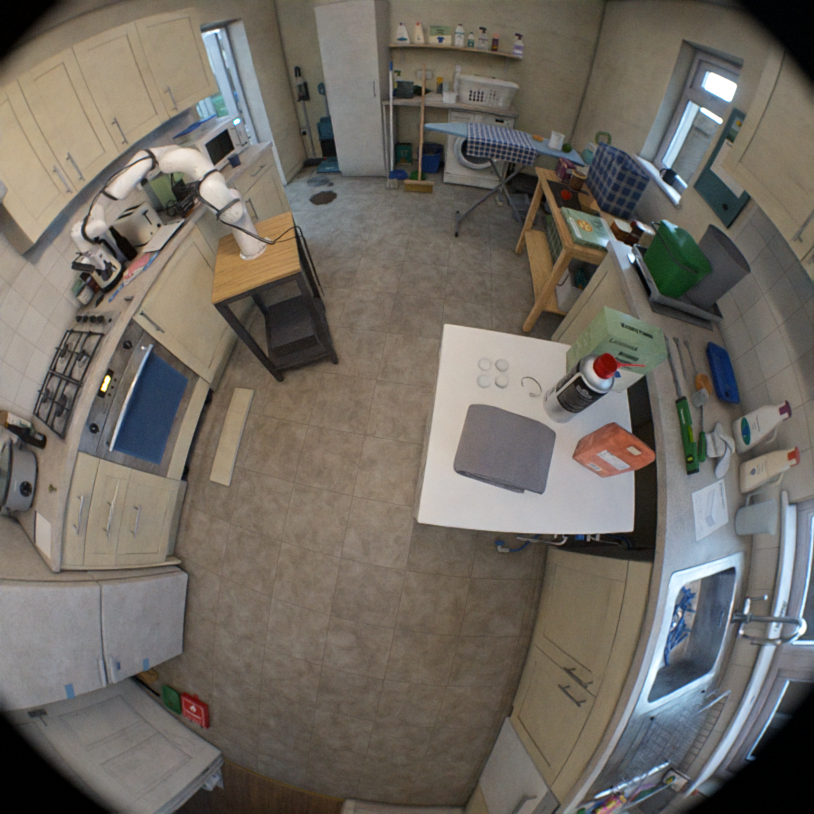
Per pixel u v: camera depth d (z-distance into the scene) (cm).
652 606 42.7
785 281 34.8
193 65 70.9
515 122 179.7
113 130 54.4
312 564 128.7
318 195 255.8
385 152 241.7
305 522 137.7
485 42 132.5
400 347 177.7
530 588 119.4
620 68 89.6
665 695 26.2
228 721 78.5
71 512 59.1
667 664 39.7
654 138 95.7
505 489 63.2
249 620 113.6
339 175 273.4
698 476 53.7
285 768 63.7
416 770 68.3
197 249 121.3
